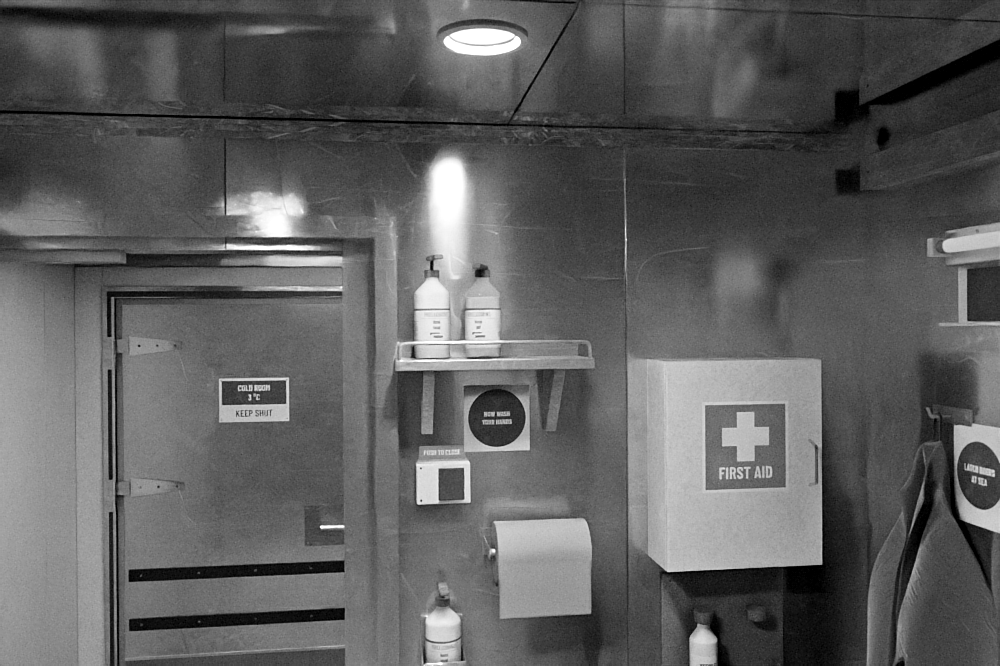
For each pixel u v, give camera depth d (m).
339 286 3.552
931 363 1.816
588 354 1.813
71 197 1.816
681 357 2.001
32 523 3.006
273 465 3.531
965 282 1.699
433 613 1.855
